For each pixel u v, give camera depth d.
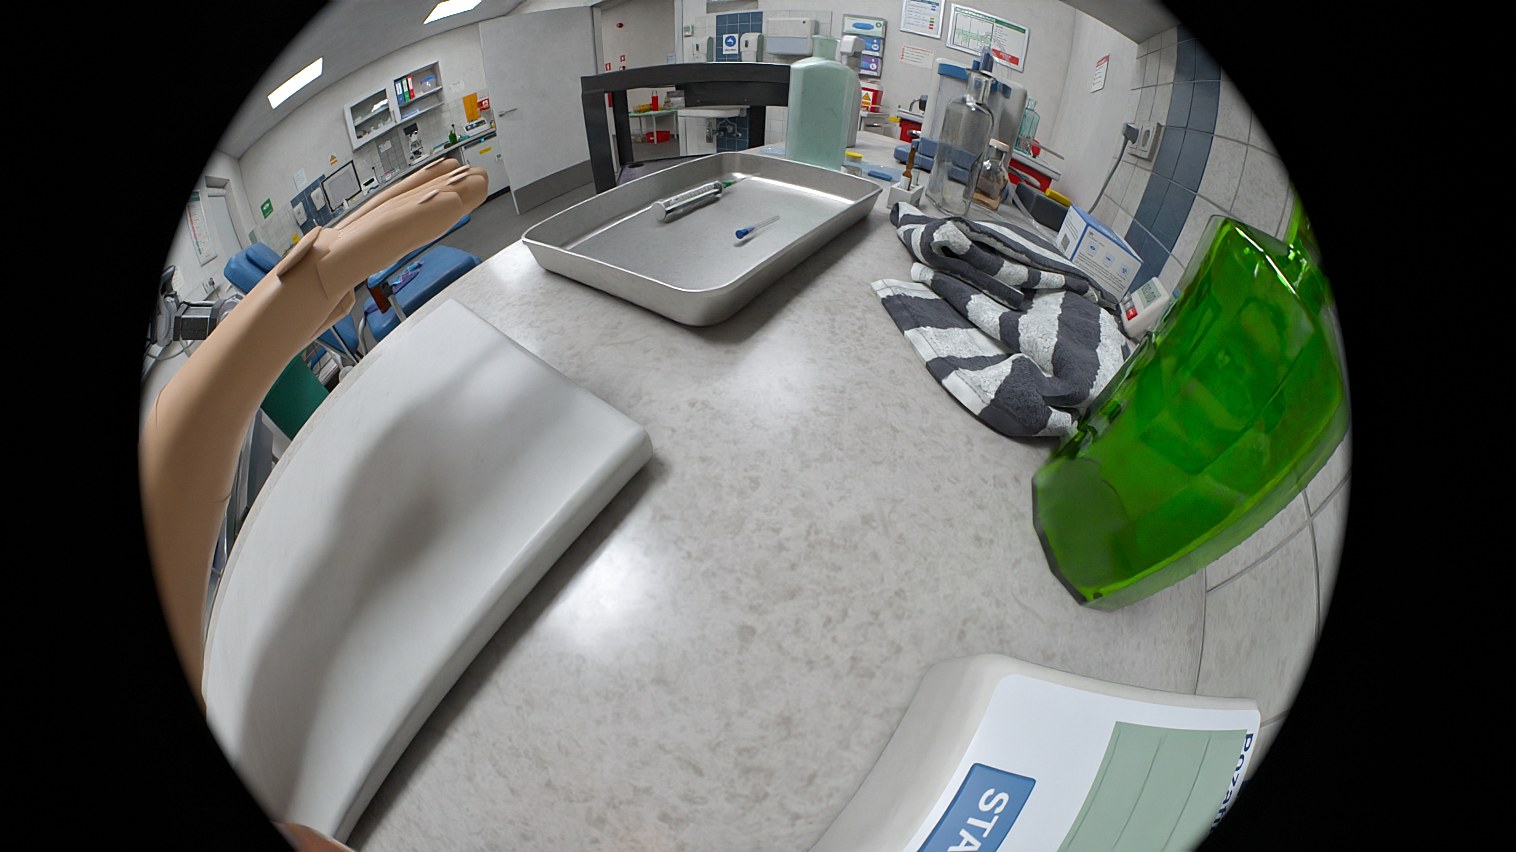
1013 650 0.098
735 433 0.150
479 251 2.238
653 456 0.143
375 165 1.825
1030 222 0.383
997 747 0.052
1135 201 0.276
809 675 0.099
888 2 0.944
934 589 0.114
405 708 0.063
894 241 0.263
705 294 0.158
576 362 0.172
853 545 0.124
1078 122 0.598
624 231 0.258
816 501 0.133
